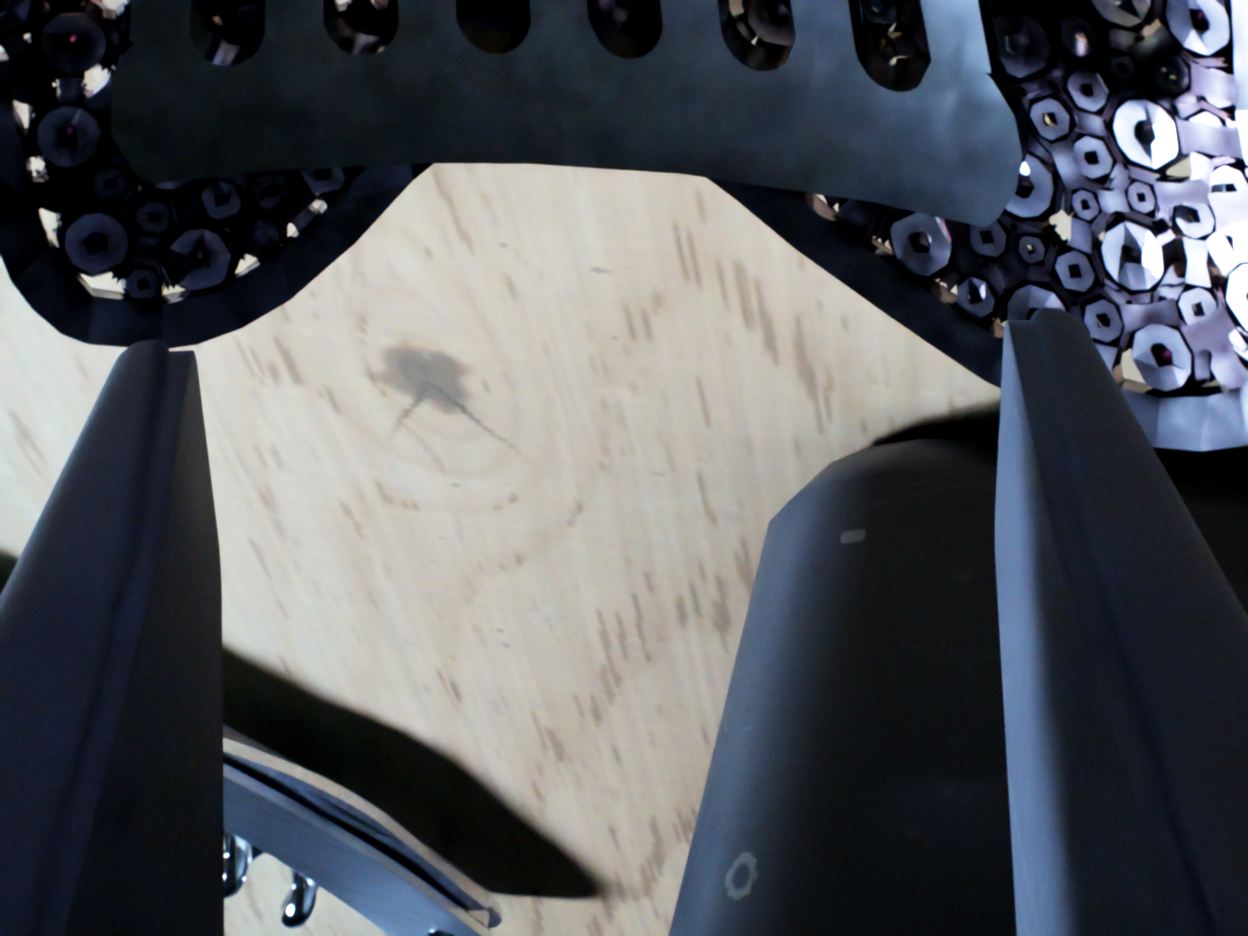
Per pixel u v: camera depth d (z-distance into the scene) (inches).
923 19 6.71
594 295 8.62
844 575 8.60
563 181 8.12
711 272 8.38
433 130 6.96
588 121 6.86
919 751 8.27
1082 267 6.77
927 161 6.54
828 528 8.72
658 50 6.74
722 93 6.72
